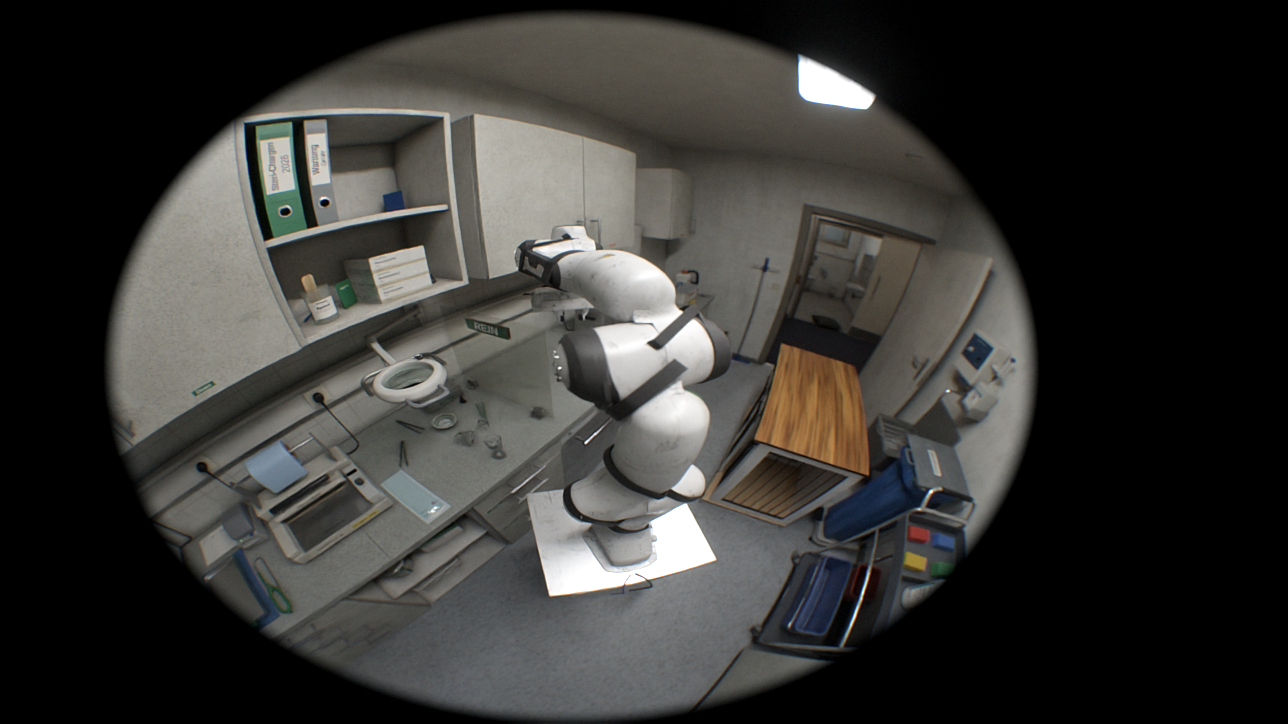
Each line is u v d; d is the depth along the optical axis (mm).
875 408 1643
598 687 539
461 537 1001
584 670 640
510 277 1366
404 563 796
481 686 519
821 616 590
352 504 668
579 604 1009
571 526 721
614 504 421
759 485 1543
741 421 2167
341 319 605
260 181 282
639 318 346
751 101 676
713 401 2407
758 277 2389
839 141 824
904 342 1470
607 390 323
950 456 663
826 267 5293
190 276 247
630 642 783
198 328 295
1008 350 489
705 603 944
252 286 363
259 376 639
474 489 823
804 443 1012
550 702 454
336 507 647
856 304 4389
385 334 988
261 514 505
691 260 2668
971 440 629
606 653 731
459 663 635
